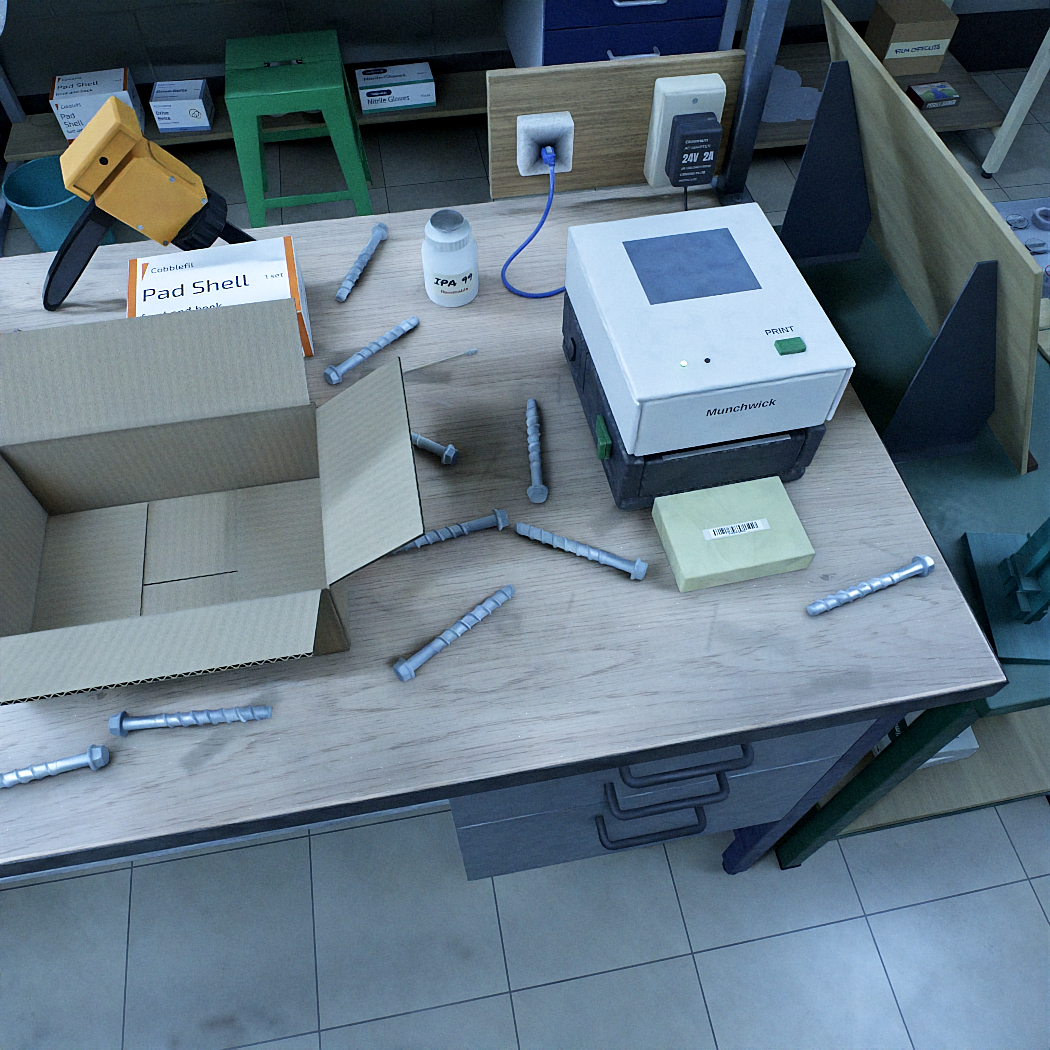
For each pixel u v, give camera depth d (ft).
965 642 2.380
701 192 3.495
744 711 2.262
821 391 2.301
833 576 2.494
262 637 1.865
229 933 4.568
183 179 2.851
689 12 6.317
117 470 2.459
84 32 7.505
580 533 2.567
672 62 3.016
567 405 2.847
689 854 4.823
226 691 2.277
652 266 2.448
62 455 2.367
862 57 2.766
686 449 2.430
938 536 2.888
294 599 2.019
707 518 2.498
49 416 2.309
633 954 4.536
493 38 8.236
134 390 2.334
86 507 2.567
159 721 2.183
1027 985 4.463
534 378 2.913
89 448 2.365
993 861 4.813
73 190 2.707
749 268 2.447
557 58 6.425
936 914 4.656
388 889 4.703
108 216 2.879
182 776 2.149
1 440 2.295
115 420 2.328
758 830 4.066
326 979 4.452
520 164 3.147
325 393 2.865
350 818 4.404
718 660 2.343
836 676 2.319
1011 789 4.450
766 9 2.866
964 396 2.865
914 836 4.887
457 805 2.618
